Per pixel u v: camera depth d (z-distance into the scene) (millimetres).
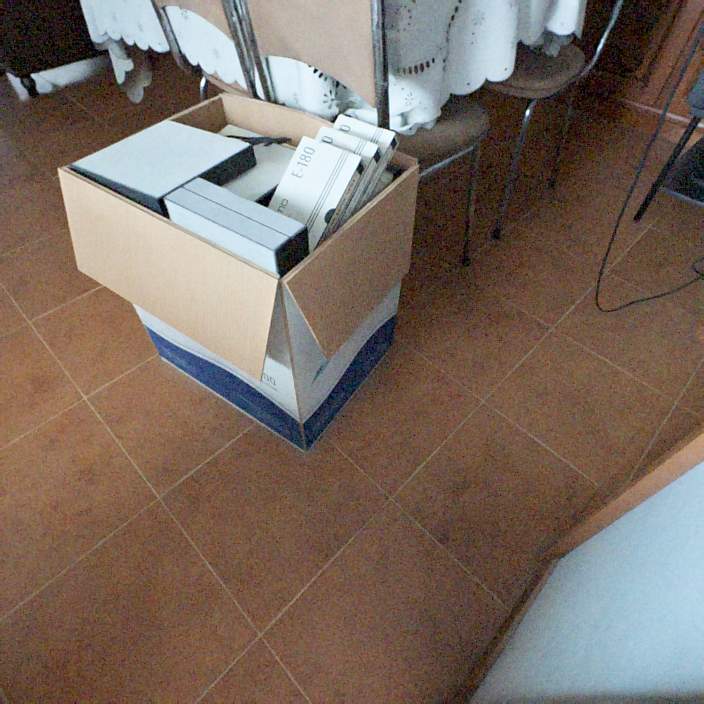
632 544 488
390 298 961
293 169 681
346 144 691
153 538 850
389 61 861
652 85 1857
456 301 1274
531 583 794
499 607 792
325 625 768
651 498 545
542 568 800
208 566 823
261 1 781
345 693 710
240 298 611
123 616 769
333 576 817
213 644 747
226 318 644
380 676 725
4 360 1104
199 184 629
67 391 1052
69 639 746
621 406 1065
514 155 1281
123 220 678
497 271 1361
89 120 1911
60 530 855
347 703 703
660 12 1706
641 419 1043
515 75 1153
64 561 821
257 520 876
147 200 651
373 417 1028
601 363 1145
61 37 1963
